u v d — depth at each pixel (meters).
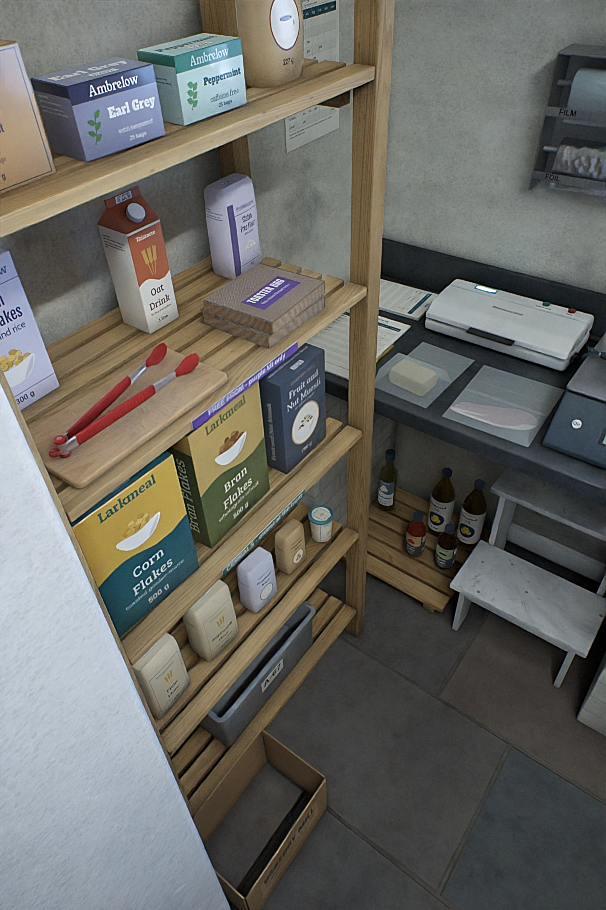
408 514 2.356
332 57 1.457
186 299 1.205
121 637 1.097
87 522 0.910
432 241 1.814
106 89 0.681
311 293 1.111
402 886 1.560
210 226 1.201
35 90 0.685
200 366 1.018
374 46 0.955
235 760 1.634
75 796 0.527
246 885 1.575
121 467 0.868
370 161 1.063
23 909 0.530
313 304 1.126
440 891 1.550
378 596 2.168
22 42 0.918
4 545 0.365
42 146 0.654
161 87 0.771
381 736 1.823
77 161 0.702
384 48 0.966
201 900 0.885
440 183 1.703
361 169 1.081
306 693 1.925
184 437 1.031
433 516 2.216
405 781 1.733
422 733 1.824
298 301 1.086
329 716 1.871
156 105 0.735
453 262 1.787
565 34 1.358
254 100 0.866
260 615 1.526
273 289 1.120
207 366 1.017
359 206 1.125
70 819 0.535
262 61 0.876
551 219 1.584
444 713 1.864
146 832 0.662
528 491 1.816
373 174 1.075
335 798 1.708
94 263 1.153
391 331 1.717
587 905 1.522
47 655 0.431
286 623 1.906
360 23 0.948
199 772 1.617
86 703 0.489
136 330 1.131
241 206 1.187
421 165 1.707
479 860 1.594
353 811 1.684
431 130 1.639
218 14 1.082
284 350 1.066
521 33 1.404
